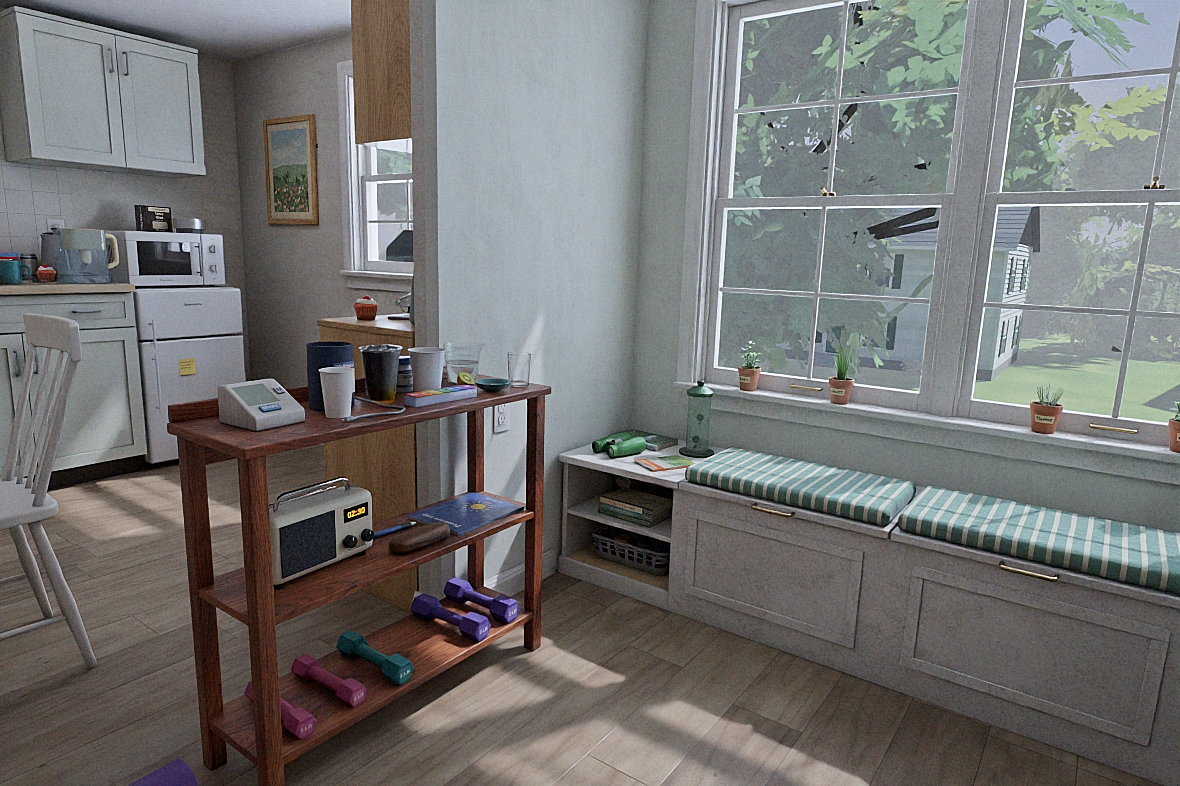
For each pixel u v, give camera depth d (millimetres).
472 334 2088
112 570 2473
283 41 3712
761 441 2548
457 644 1852
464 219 2003
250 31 3555
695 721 1764
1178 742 1567
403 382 1771
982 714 1795
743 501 2088
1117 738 1633
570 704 1816
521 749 1646
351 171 3660
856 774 1599
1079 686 1663
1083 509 2010
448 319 2005
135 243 3438
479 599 2017
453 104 1916
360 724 1715
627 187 2621
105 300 3256
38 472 1896
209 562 1481
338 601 2306
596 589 2443
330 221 3814
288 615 1393
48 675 1870
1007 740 1730
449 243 1971
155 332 3417
